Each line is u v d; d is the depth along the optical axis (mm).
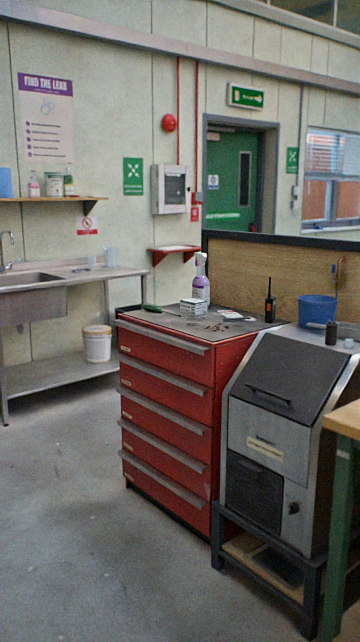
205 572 2064
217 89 4688
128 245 4384
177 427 2197
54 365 3890
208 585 1997
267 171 5461
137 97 4167
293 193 5614
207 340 1980
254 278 2457
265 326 2174
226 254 2572
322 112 5718
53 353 4116
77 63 3788
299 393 1688
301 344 1802
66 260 4010
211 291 2698
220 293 2649
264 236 2356
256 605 1901
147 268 4561
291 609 1883
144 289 3850
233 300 2586
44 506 2494
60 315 3479
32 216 3788
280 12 4965
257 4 4757
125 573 2059
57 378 3621
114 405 3665
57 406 3648
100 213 4150
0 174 3376
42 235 3866
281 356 1820
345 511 1398
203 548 2203
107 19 3874
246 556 1982
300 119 5473
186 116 4520
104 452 3008
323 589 1819
